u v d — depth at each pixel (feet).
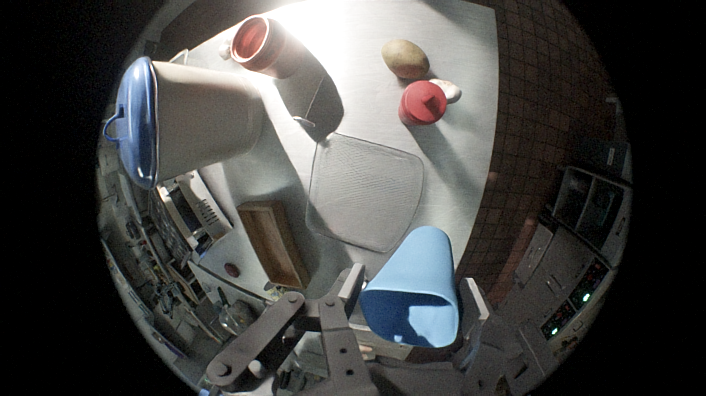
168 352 3.451
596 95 2.225
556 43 2.225
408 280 0.299
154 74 0.380
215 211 1.574
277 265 1.765
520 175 3.688
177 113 0.562
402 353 2.120
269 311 0.200
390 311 0.408
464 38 0.876
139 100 0.349
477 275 4.836
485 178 1.158
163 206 1.108
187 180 1.394
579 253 2.032
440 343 0.279
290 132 1.295
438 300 0.407
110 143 2.510
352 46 1.028
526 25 2.351
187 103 0.610
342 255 1.581
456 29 0.864
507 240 4.288
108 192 2.570
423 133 1.147
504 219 4.118
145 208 3.763
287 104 1.229
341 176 1.339
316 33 1.022
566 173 2.852
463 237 1.332
